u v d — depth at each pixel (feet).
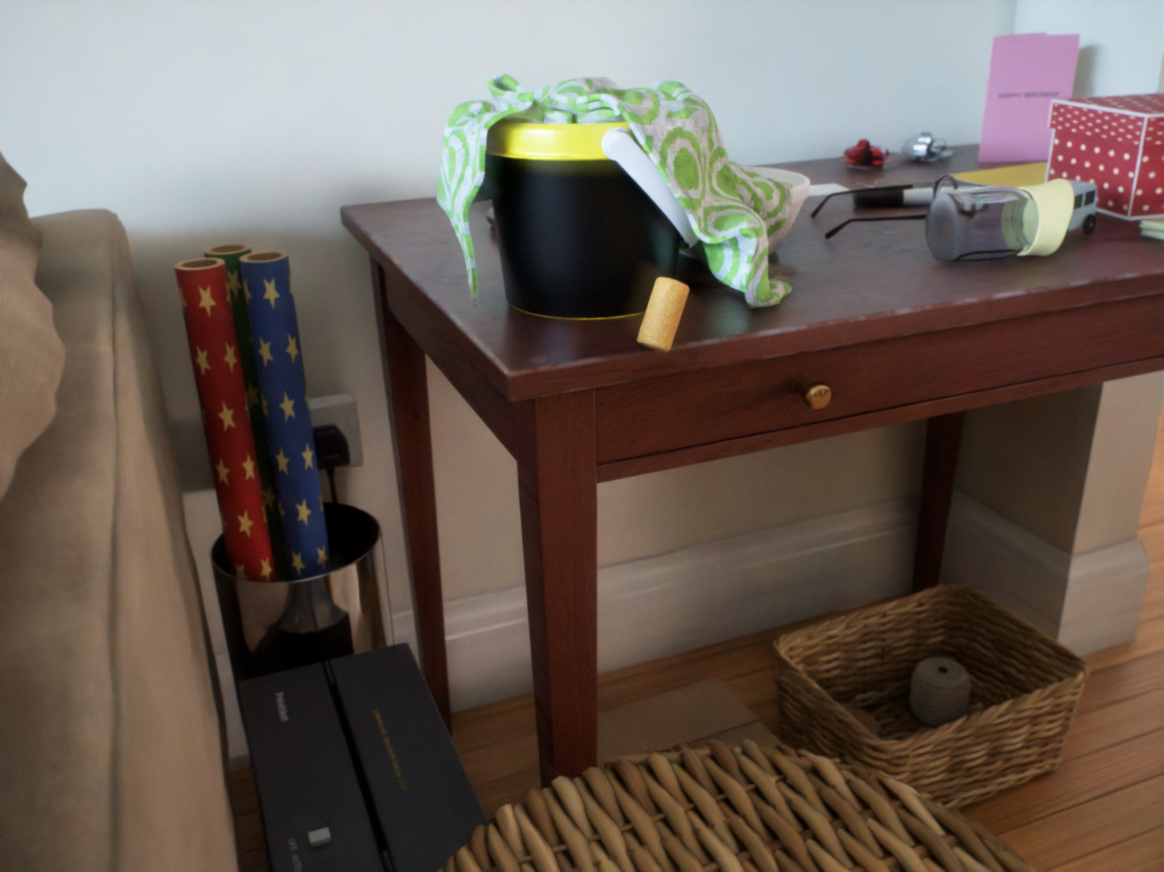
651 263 2.546
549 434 2.424
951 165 4.356
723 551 5.250
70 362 2.065
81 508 1.490
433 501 4.299
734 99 4.417
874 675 4.853
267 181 3.851
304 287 4.040
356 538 4.065
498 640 4.902
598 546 4.993
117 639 1.218
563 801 2.558
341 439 4.114
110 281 2.684
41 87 3.483
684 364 2.394
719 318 2.541
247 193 3.841
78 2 3.435
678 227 2.449
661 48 4.220
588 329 2.489
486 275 2.956
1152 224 3.143
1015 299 2.691
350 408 4.173
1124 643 5.323
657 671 5.208
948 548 5.771
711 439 2.615
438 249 3.249
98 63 3.519
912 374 2.780
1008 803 4.336
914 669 4.967
